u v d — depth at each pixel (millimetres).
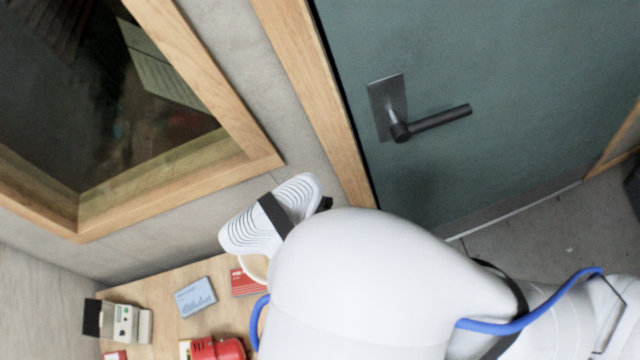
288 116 585
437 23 480
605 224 1303
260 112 560
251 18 409
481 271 119
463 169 932
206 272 887
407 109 646
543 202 1443
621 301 228
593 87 731
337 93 549
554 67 627
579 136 971
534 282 168
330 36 464
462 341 149
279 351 111
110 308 825
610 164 1341
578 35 549
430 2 444
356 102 597
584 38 559
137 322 841
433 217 1197
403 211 1072
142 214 698
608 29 542
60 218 656
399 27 475
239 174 669
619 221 1282
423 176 903
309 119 589
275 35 427
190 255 965
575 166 1216
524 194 1294
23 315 648
